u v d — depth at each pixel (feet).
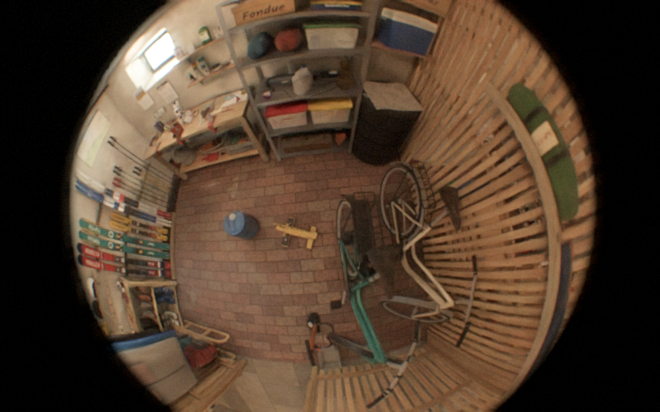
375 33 2.718
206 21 1.166
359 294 3.633
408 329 4.497
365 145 5.393
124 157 2.517
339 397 2.248
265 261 5.242
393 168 4.787
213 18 1.198
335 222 5.710
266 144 6.677
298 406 3.004
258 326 4.457
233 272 5.048
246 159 6.442
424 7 1.083
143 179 3.783
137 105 2.034
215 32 1.532
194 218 5.581
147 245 3.630
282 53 2.469
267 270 5.141
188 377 1.118
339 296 4.949
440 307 2.675
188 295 4.513
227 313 4.502
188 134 3.474
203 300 4.547
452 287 3.538
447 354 2.808
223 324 4.318
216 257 5.162
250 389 3.178
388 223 5.391
